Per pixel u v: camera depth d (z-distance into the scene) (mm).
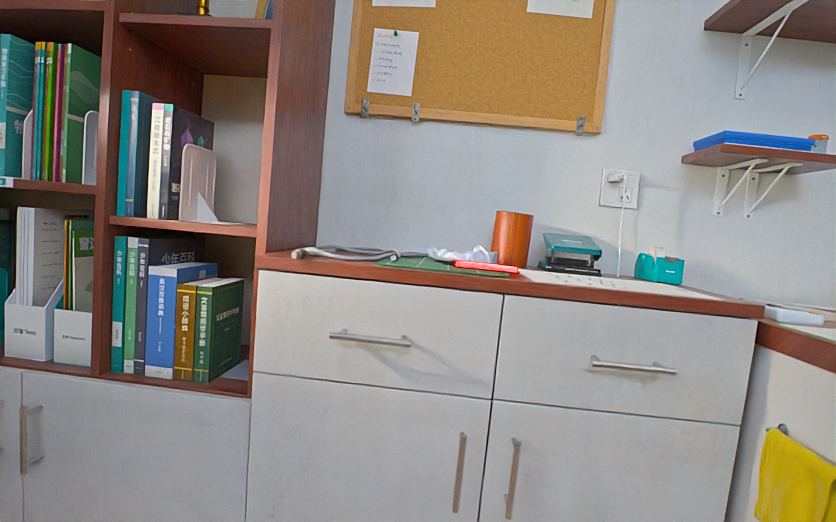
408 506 736
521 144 1046
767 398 686
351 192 1082
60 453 817
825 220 1013
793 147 877
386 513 740
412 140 1063
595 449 708
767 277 1032
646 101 1019
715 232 1032
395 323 713
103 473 814
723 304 673
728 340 680
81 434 811
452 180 1064
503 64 1023
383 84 1044
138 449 805
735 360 682
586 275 922
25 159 825
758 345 718
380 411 726
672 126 1020
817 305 1029
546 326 697
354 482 739
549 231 1058
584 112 1019
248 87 1054
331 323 720
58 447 816
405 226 1080
